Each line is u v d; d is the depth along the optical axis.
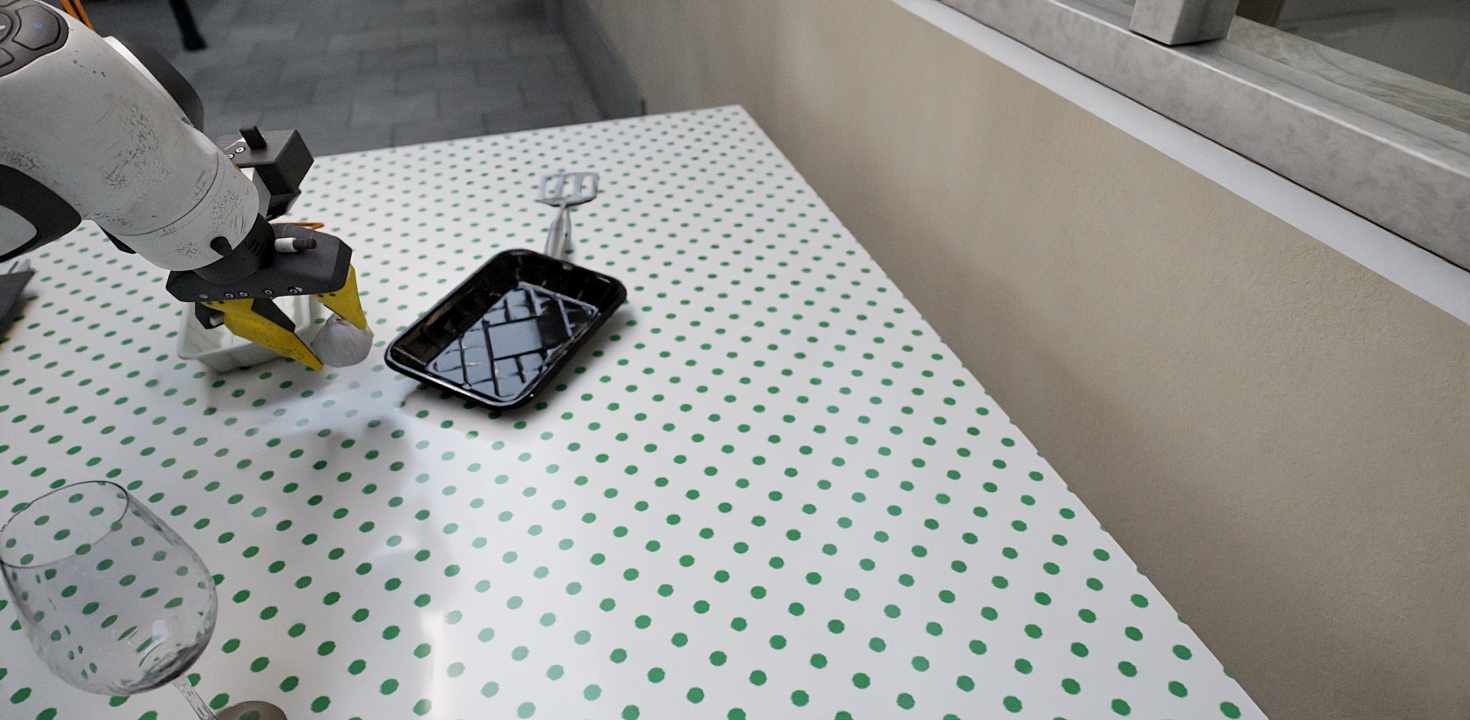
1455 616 0.503
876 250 1.220
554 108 3.893
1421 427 0.502
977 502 0.706
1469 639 0.498
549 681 0.581
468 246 1.077
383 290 0.995
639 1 2.591
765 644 0.601
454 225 1.124
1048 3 0.830
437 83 4.207
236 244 0.575
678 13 2.127
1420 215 0.527
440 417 0.808
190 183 0.530
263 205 0.644
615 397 0.827
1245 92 0.633
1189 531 0.707
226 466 0.759
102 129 0.469
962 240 0.979
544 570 0.658
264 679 0.586
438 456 0.764
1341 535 0.568
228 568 0.666
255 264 0.611
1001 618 0.614
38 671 0.595
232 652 0.604
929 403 0.809
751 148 1.309
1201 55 0.681
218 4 5.561
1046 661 0.585
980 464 0.742
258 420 0.810
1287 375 0.586
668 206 1.155
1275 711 0.653
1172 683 0.570
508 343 0.888
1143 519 0.761
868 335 0.902
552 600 0.635
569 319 0.918
